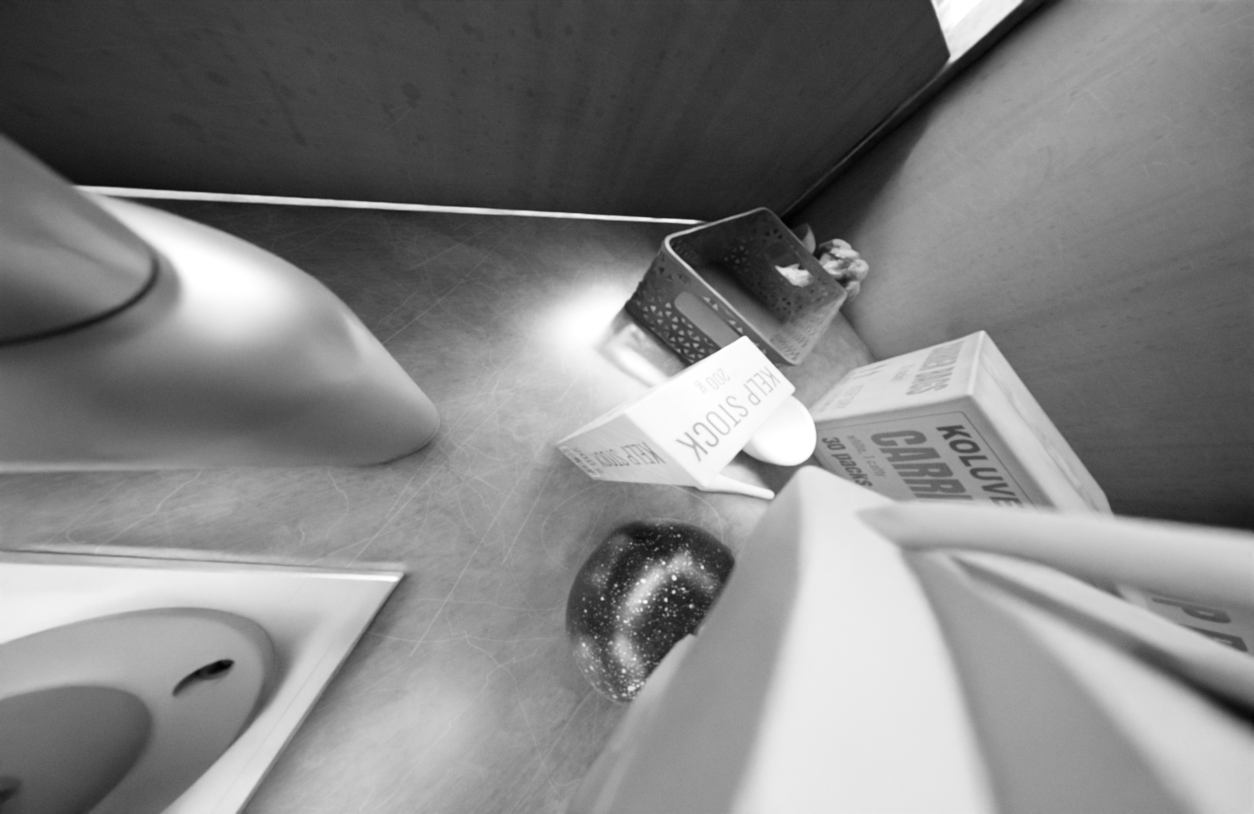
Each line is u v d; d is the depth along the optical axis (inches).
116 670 4.24
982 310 20.60
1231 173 13.01
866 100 15.04
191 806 4.52
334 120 7.15
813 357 20.93
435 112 7.86
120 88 5.48
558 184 11.75
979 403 10.28
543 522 8.75
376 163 8.38
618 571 6.24
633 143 11.45
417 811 5.84
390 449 5.83
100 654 4.28
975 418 10.53
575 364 11.18
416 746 6.12
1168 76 12.74
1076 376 19.46
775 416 14.79
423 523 7.41
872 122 17.13
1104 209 15.46
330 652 5.68
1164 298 15.78
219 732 4.60
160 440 2.05
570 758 7.22
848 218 22.55
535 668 7.49
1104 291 16.89
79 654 4.22
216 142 6.65
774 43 10.09
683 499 11.43
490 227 11.46
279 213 8.22
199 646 4.75
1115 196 15.06
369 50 6.35
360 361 2.99
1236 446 16.94
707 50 9.36
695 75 9.96
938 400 11.02
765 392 6.40
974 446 11.16
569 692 7.65
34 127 5.48
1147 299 16.13
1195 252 14.53
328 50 6.11
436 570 7.22
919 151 18.42
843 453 15.31
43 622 4.46
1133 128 13.83
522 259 11.67
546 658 7.67
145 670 4.36
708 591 6.08
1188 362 16.41
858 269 18.67
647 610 5.55
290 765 5.33
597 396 11.16
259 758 4.94
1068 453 16.13
